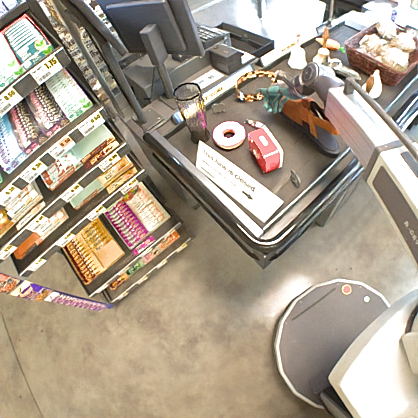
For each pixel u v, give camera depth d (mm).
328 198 668
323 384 930
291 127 820
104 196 919
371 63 805
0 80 502
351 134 484
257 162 782
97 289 1244
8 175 640
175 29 732
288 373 992
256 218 706
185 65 989
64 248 1342
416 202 337
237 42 1379
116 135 823
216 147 841
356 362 386
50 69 519
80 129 638
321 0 1485
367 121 445
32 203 758
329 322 1051
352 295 1078
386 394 343
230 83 930
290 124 826
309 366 985
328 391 862
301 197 691
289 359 1019
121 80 766
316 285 1139
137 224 1335
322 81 545
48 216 755
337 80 525
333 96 502
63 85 670
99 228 1349
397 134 378
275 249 647
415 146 384
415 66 851
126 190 920
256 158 771
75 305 1138
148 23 740
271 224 667
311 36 1006
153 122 944
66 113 651
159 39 774
